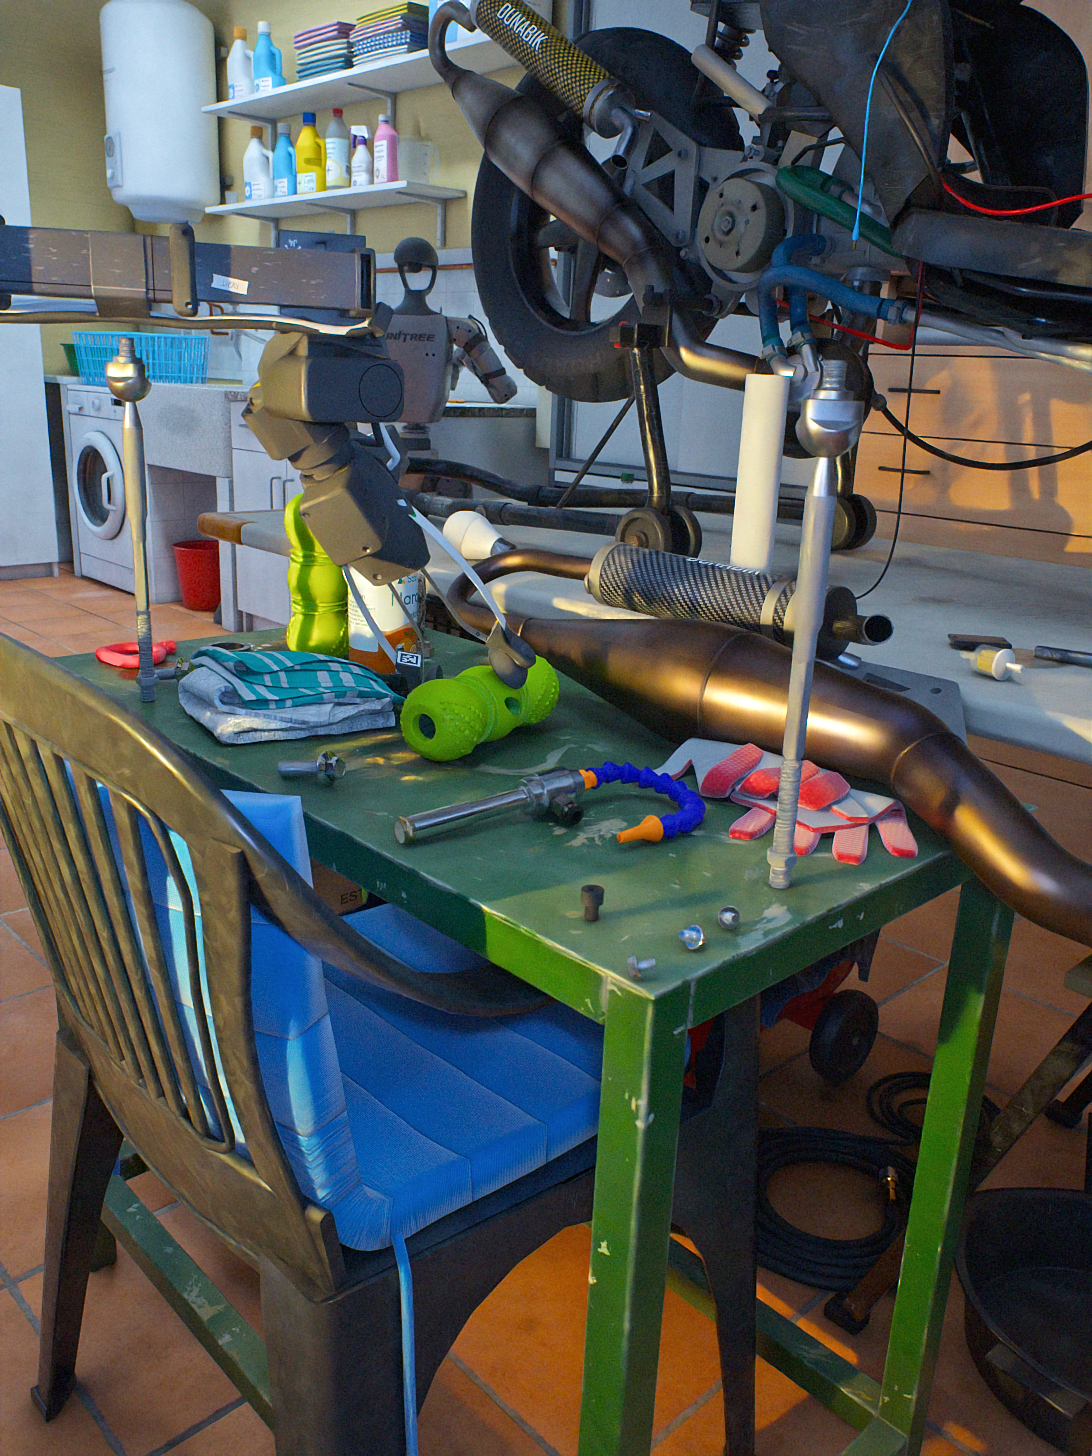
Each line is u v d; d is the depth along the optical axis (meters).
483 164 1.703
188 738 0.917
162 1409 1.142
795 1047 1.813
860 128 1.165
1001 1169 1.550
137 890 0.686
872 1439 0.993
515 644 0.900
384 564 0.834
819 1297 1.321
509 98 1.522
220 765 0.860
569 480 3.228
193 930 0.656
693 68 1.471
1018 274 1.054
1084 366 1.127
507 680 0.904
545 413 3.626
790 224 1.330
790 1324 1.110
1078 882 0.690
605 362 1.601
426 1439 1.122
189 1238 1.365
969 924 0.870
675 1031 0.592
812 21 1.171
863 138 1.166
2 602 4.733
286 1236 0.754
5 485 5.054
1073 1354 1.252
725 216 1.362
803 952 0.664
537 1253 1.365
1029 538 2.319
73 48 5.260
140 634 0.990
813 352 1.300
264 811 0.652
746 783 0.811
